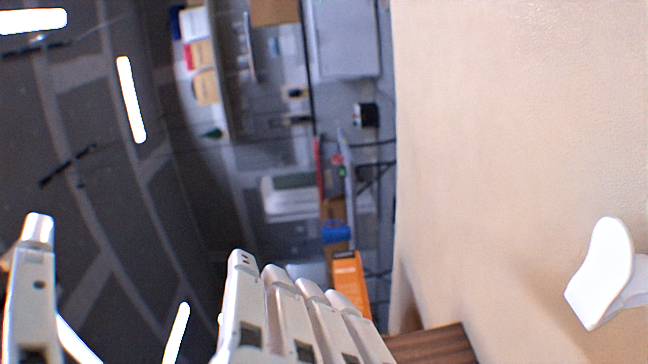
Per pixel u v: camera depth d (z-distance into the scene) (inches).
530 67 7.45
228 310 3.74
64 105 85.50
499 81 9.44
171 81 166.97
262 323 3.73
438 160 17.12
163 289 151.99
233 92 174.24
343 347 4.15
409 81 20.34
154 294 141.08
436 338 13.96
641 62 3.36
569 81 5.86
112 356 92.15
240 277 4.61
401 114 23.83
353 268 25.25
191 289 188.95
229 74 168.68
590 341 5.14
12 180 59.02
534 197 8.30
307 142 192.30
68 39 82.77
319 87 176.50
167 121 178.75
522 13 7.02
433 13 13.77
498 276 10.84
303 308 4.77
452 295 16.08
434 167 17.94
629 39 3.50
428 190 19.54
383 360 4.27
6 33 49.92
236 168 197.57
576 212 6.25
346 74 147.09
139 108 146.73
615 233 2.87
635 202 4.10
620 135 4.42
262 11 64.60
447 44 13.12
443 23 12.94
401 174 26.35
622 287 2.64
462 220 14.45
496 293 10.95
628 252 2.59
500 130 10.02
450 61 13.25
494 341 10.77
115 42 118.08
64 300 74.98
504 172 10.11
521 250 9.16
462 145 13.62
